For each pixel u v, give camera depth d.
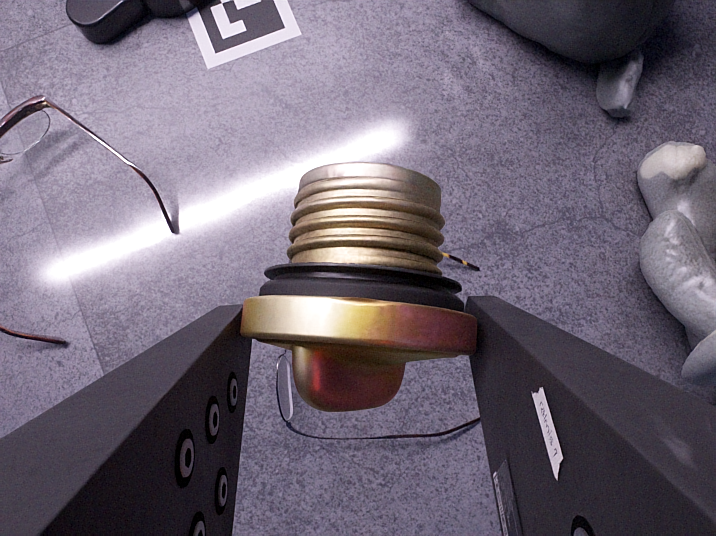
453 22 0.424
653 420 0.056
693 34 0.428
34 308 0.385
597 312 0.394
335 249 0.101
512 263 0.398
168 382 0.071
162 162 0.403
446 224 0.401
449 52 0.420
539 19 0.373
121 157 0.370
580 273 0.398
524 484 0.084
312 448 0.376
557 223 0.403
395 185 0.103
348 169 0.103
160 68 0.413
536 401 0.076
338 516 0.370
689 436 0.052
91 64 0.413
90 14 0.392
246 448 0.375
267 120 0.409
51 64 0.412
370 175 0.102
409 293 0.095
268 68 0.415
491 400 0.103
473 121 0.413
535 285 0.396
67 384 0.378
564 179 0.408
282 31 0.420
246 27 0.419
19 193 0.397
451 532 0.370
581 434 0.062
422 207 0.104
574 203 0.405
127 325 0.385
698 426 0.054
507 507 0.093
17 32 0.415
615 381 0.067
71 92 0.409
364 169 0.103
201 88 0.412
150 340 0.384
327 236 0.102
